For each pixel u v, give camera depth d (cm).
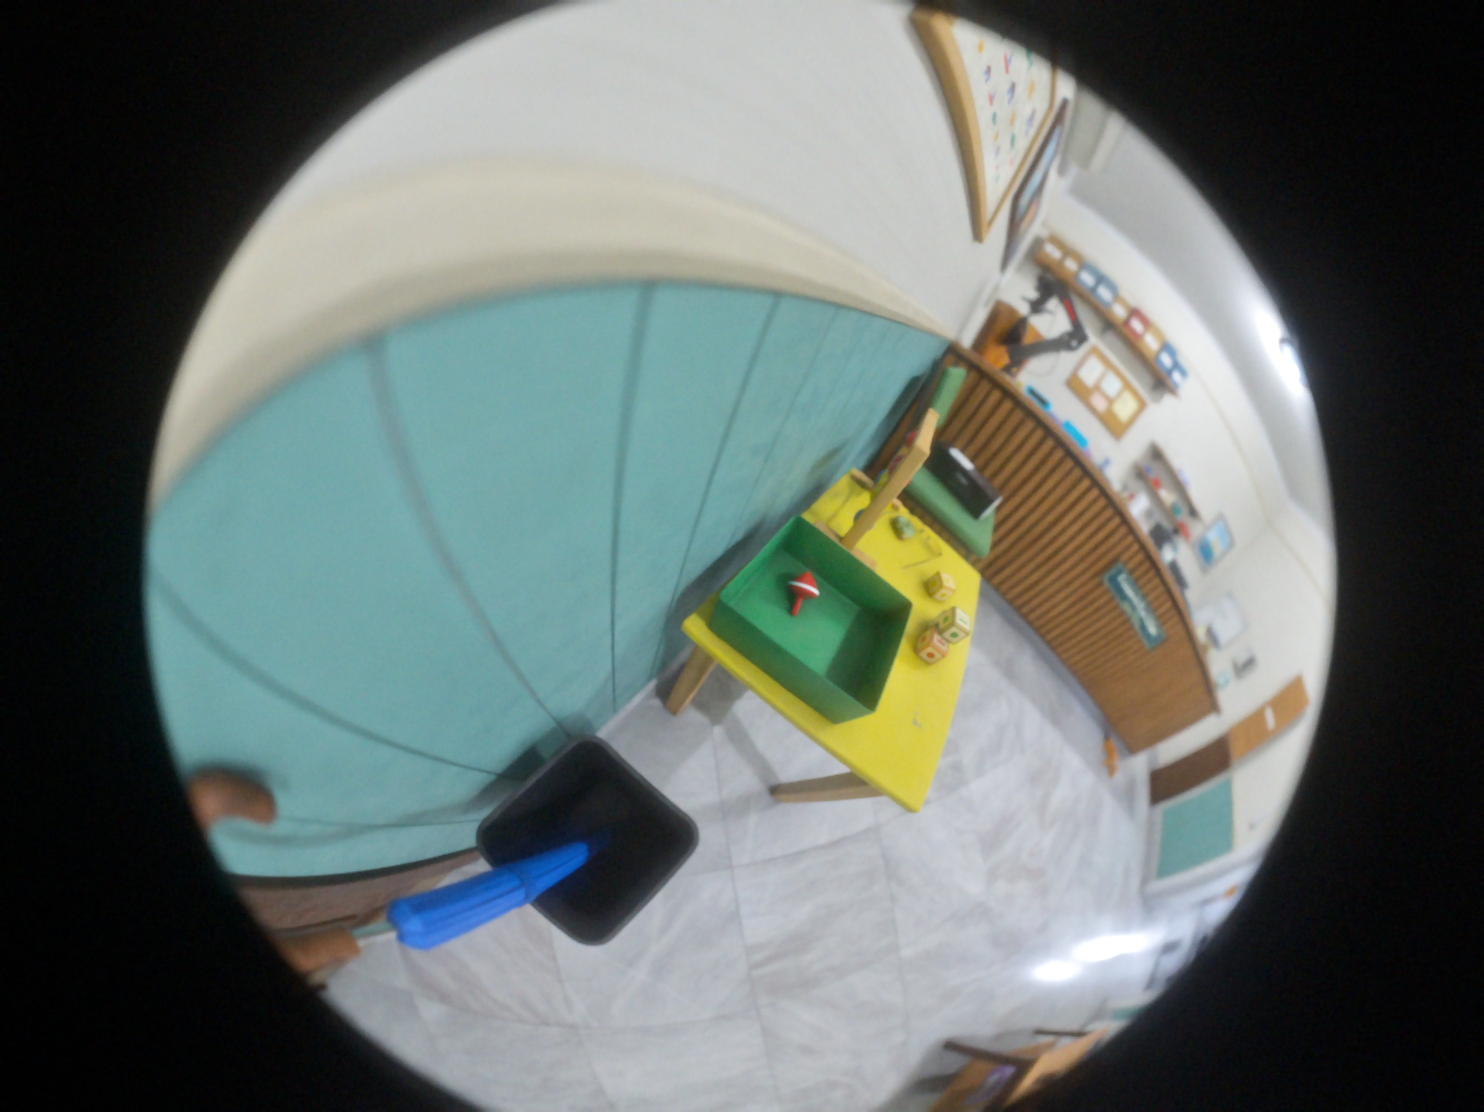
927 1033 31.9
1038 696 135.1
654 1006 37.4
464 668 17.8
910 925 62.2
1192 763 88.7
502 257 5.7
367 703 11.0
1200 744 91.7
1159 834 83.3
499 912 16.0
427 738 17.3
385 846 16.0
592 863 51.1
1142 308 102.3
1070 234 110.7
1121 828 95.2
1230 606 107.1
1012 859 79.8
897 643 47.0
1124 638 110.7
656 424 19.5
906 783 42.3
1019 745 113.3
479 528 13.3
